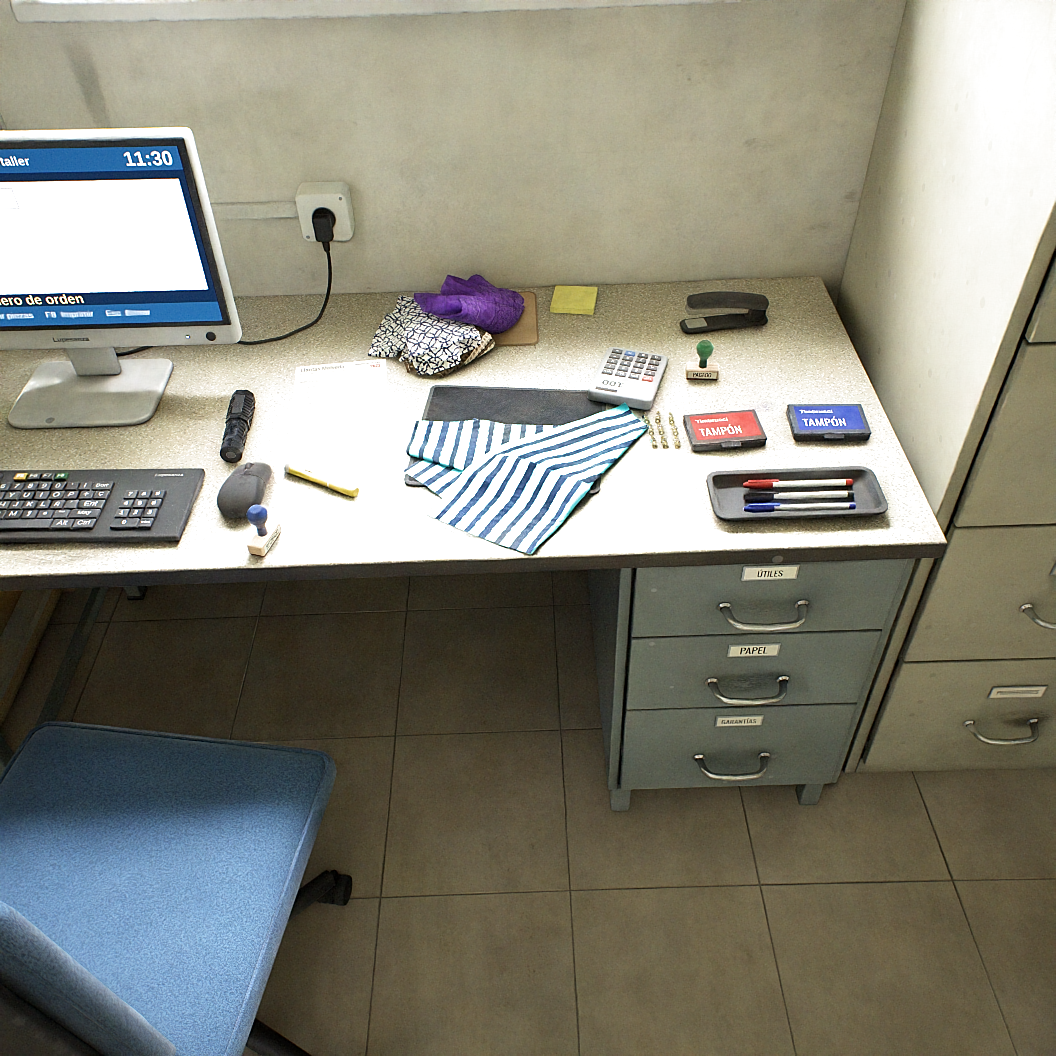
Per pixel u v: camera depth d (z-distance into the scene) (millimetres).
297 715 1996
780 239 1730
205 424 1496
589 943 1645
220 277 1431
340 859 1766
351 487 1355
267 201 1660
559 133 1591
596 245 1729
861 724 1755
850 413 1445
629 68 1525
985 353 1238
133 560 1286
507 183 1647
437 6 1422
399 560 1273
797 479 1358
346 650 2115
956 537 1406
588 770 1883
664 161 1628
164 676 2079
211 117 1563
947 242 1337
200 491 1383
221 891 1235
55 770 1375
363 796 1856
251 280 1762
